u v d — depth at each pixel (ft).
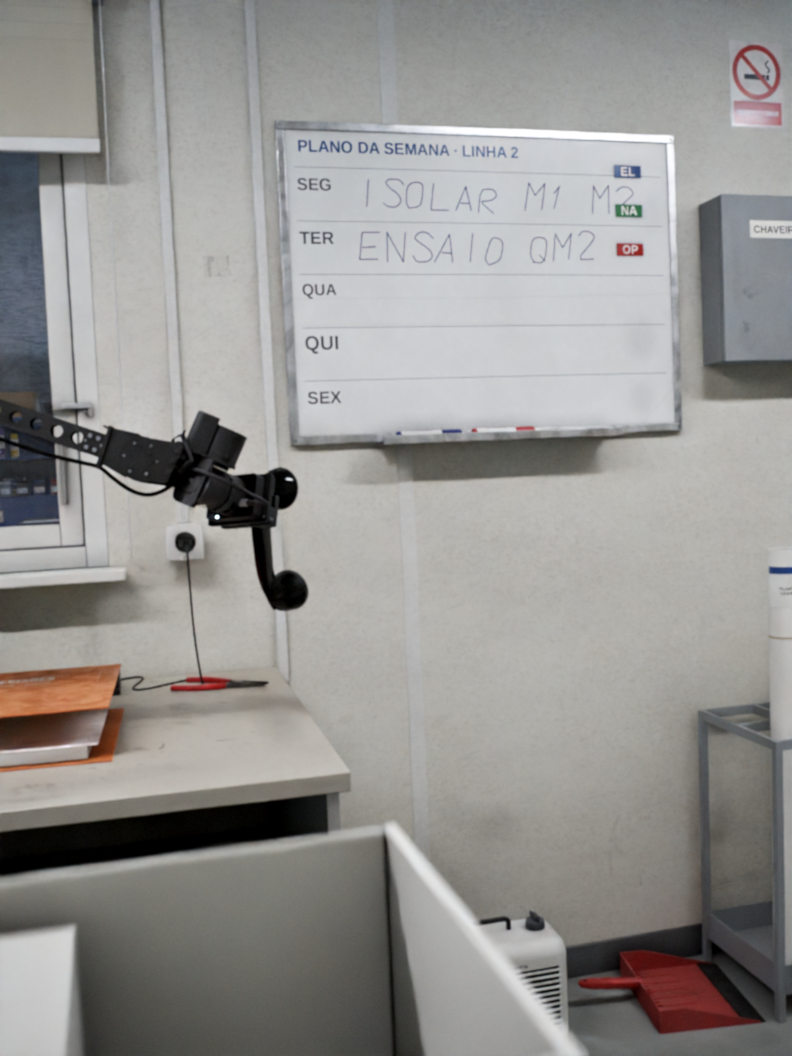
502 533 6.924
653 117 7.034
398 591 6.768
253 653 6.556
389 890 0.573
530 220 6.815
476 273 6.743
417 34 6.603
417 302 6.656
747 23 7.172
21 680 5.160
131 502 6.323
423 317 6.671
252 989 0.555
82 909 0.529
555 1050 0.353
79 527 6.265
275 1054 0.561
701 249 7.149
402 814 6.856
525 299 6.835
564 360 6.925
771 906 7.473
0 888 0.517
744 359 6.975
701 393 7.232
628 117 6.989
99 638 6.319
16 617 6.193
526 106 6.807
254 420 6.480
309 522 6.600
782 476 7.426
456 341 6.734
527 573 6.983
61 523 6.238
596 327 6.969
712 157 7.158
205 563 6.452
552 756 7.100
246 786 4.109
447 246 6.685
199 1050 0.549
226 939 0.550
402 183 6.590
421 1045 0.527
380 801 6.814
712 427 7.267
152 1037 0.542
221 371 6.414
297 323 6.474
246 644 6.542
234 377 6.436
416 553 6.777
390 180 6.571
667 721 7.303
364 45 6.523
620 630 7.175
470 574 6.884
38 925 0.523
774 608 6.606
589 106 6.916
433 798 6.904
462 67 6.687
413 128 6.576
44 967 0.466
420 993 0.522
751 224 6.933
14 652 6.201
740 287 6.939
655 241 7.043
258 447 6.495
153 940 0.540
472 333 6.758
